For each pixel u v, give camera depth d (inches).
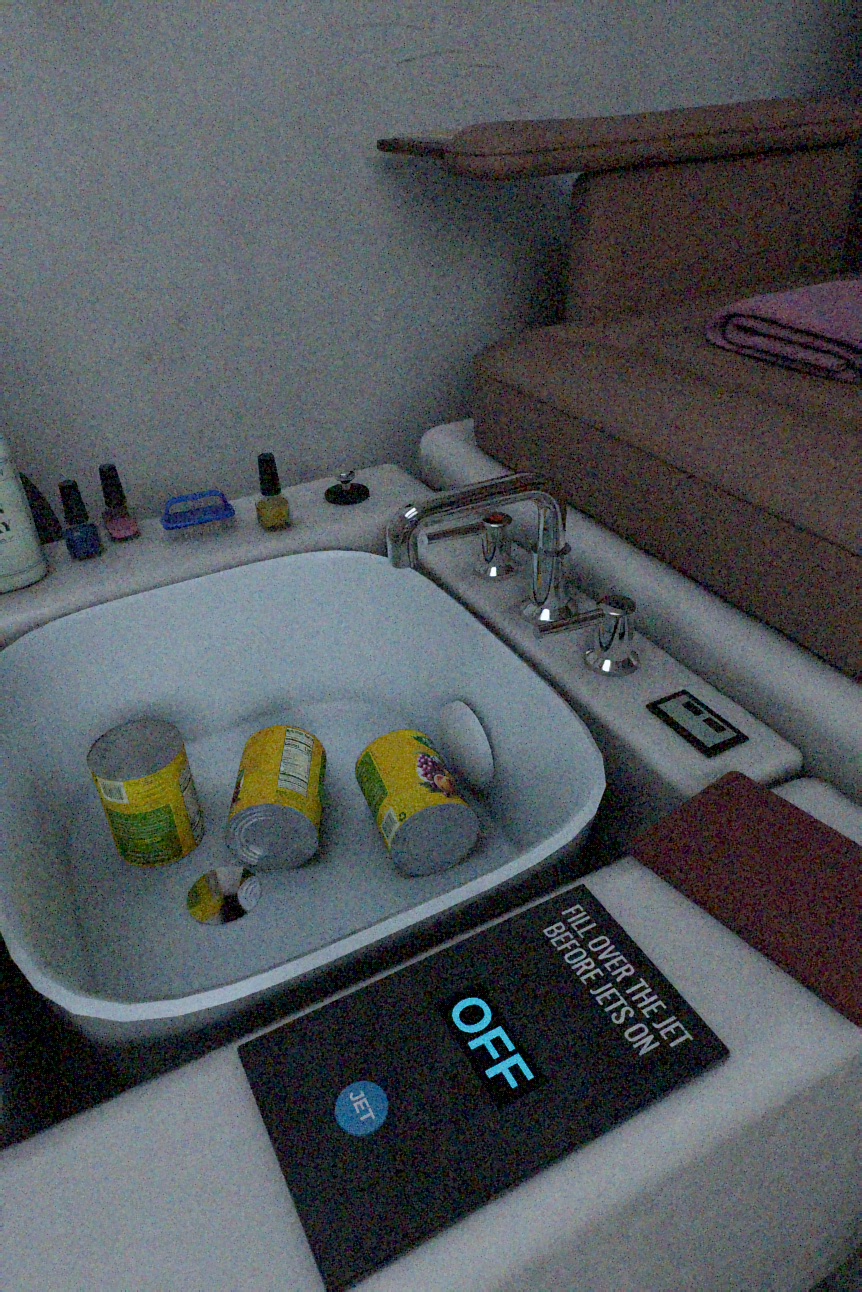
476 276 48.76
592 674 26.17
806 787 21.92
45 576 32.63
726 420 25.54
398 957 19.81
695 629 26.01
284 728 30.65
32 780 28.36
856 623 21.47
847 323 27.43
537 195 48.16
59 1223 14.29
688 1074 15.65
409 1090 15.61
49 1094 21.58
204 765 33.67
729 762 22.75
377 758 29.56
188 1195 14.57
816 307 28.93
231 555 33.67
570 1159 14.85
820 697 22.67
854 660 21.97
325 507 36.65
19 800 26.09
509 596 30.09
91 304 40.50
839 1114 18.37
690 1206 16.64
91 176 38.13
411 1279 13.55
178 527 34.21
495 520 30.33
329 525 35.33
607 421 28.15
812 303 29.18
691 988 17.37
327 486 38.44
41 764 29.41
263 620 33.64
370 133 42.61
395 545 24.70
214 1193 14.57
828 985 16.90
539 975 17.43
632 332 33.76
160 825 28.61
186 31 37.25
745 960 17.85
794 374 28.17
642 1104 15.27
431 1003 17.02
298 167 41.83
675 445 25.82
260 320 44.41
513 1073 15.77
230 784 32.77
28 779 28.01
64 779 30.59
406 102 42.71
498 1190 14.20
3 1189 14.76
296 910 27.79
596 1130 14.92
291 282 44.23
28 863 23.69
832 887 18.84
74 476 43.80
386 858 29.44
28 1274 13.70
